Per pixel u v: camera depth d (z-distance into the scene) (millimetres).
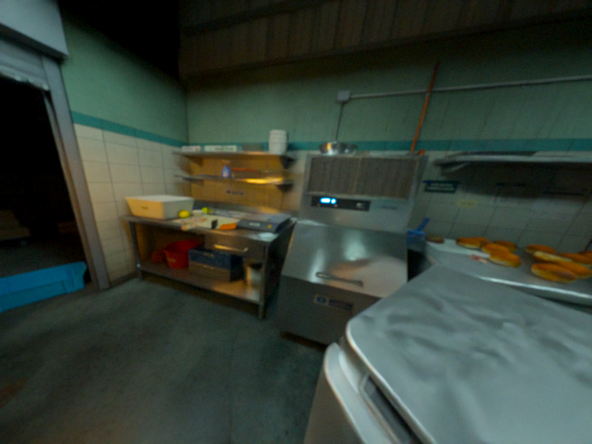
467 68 1029
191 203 1422
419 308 349
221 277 1290
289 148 1472
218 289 1191
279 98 1399
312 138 1395
